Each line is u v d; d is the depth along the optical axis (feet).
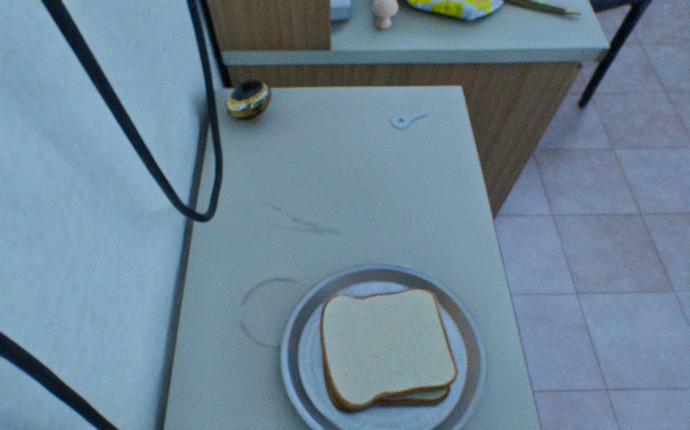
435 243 1.501
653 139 5.177
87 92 0.929
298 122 1.762
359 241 1.502
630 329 4.063
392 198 1.589
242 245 1.490
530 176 4.901
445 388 1.204
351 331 1.249
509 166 2.725
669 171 4.951
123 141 1.088
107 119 1.011
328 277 1.383
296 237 1.507
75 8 0.895
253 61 2.013
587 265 4.376
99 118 0.975
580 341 4.004
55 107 0.818
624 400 3.760
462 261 1.470
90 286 0.924
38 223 0.762
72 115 0.872
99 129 0.974
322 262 1.462
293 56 1.996
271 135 1.727
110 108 0.758
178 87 1.507
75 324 0.866
